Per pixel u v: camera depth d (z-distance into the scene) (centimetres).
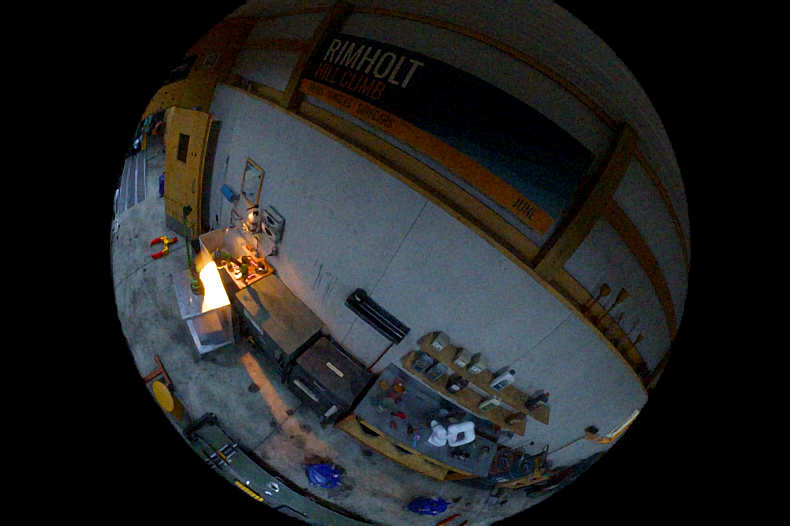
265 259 244.9
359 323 210.8
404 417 177.7
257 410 182.5
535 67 102.8
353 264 190.7
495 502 153.8
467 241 146.7
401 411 183.7
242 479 72.5
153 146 355.2
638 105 46.4
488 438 184.3
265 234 218.3
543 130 105.7
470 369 158.0
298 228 205.6
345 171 166.8
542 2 31.7
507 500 154.4
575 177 105.8
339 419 224.3
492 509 138.1
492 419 162.4
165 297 197.8
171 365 145.2
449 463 150.0
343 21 137.4
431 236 155.8
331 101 151.7
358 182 165.3
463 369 160.8
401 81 128.2
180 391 130.8
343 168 166.7
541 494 145.9
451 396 170.1
